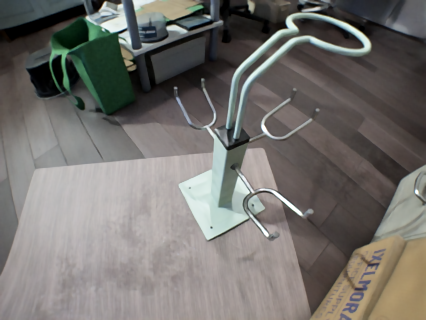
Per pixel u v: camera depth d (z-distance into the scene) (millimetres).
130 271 514
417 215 429
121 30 871
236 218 601
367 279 372
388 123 852
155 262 531
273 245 559
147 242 562
